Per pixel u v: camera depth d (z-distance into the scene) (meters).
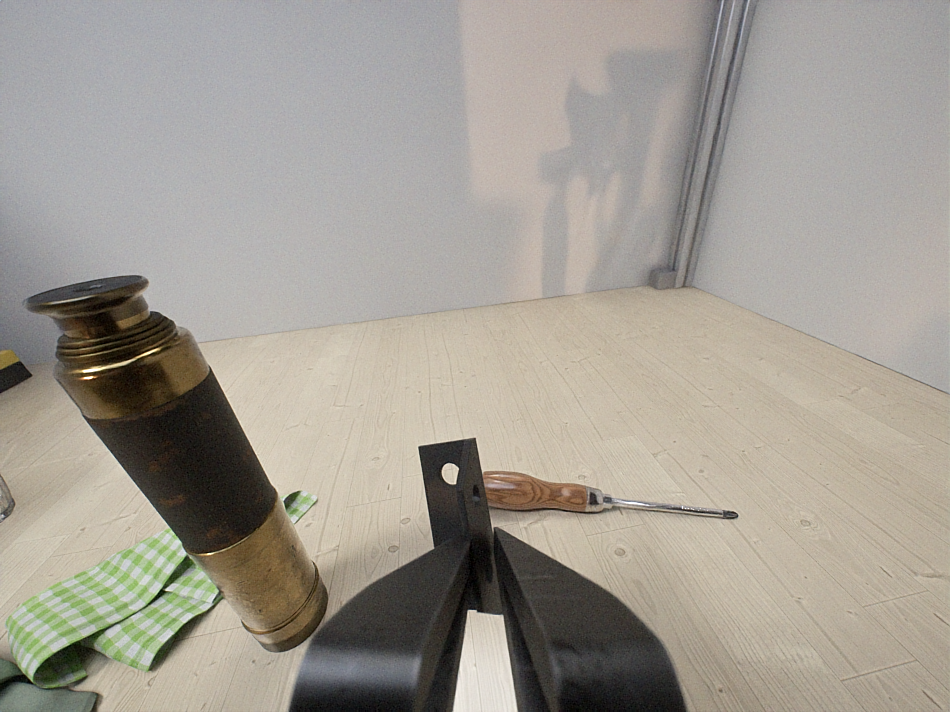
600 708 0.051
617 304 0.695
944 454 0.321
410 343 0.610
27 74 0.477
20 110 0.493
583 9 0.540
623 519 0.288
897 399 0.391
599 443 0.365
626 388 0.447
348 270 0.665
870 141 0.428
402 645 0.057
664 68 0.593
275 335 0.687
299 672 0.054
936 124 0.373
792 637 0.212
